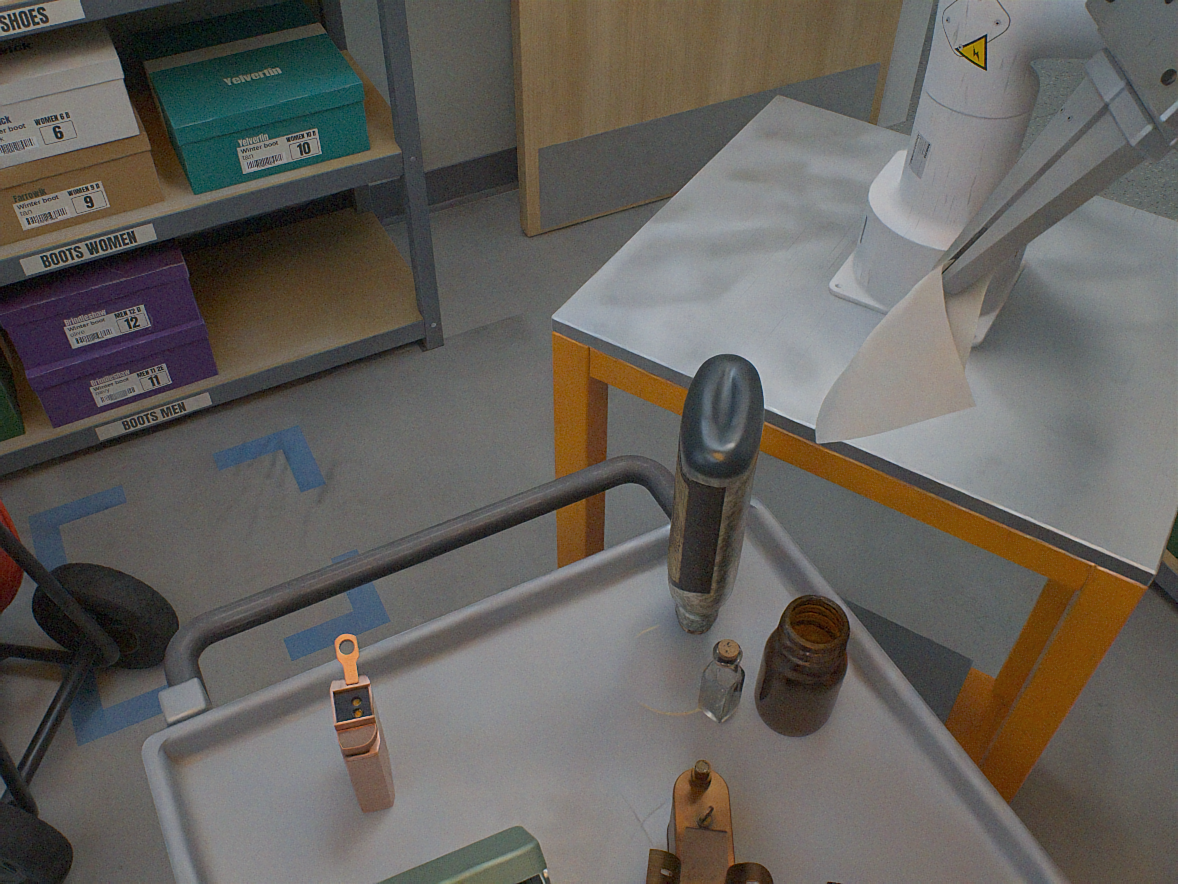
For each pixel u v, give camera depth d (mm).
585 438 955
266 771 635
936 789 630
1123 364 845
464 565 1795
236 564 1792
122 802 1509
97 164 1634
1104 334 869
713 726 658
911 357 522
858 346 857
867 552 1818
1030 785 1535
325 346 2038
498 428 2008
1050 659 811
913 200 834
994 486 758
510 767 639
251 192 1747
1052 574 760
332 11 2007
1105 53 446
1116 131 428
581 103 2221
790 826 615
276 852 602
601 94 2228
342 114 1760
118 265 1799
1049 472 767
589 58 2158
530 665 686
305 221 2307
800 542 1832
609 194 2413
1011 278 895
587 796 627
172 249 1829
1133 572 717
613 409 2043
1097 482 761
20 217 1628
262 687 1636
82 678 1522
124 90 1574
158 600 1555
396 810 620
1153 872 1449
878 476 794
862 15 2397
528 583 702
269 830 611
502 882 477
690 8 2185
